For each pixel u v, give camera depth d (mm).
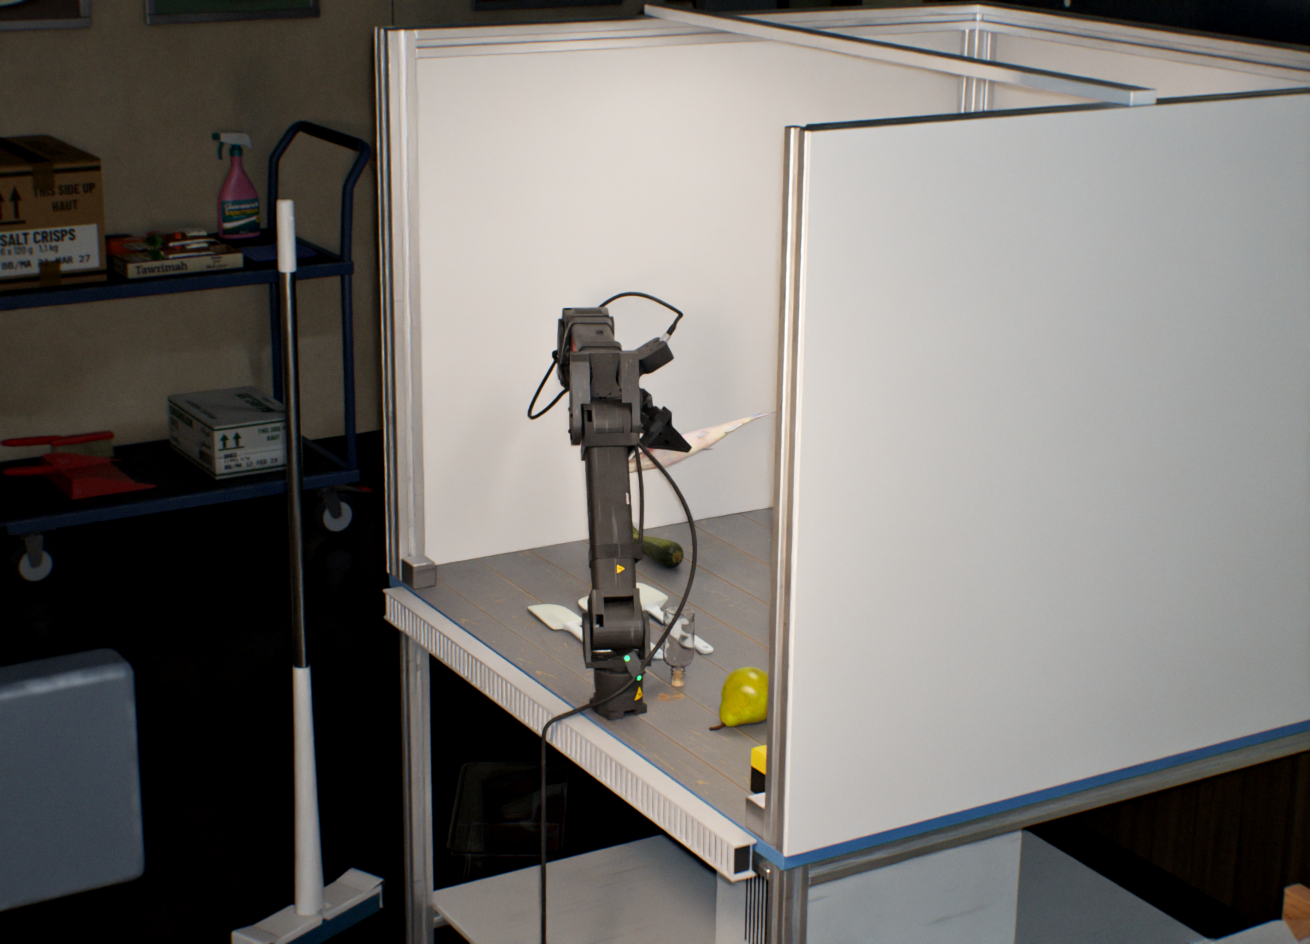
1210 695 2730
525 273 3287
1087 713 2630
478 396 3300
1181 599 2661
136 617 5214
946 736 2526
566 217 3298
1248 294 2587
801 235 2259
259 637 5105
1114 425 2533
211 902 3907
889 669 2457
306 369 6130
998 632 2525
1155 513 2602
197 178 5830
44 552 5361
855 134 2250
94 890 3943
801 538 2348
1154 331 2527
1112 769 2676
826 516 2357
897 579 2429
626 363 2872
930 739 2514
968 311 2383
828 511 2357
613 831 4194
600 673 2795
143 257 5353
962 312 2379
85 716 1317
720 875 3255
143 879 3985
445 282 3225
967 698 2527
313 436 6192
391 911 3886
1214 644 2710
